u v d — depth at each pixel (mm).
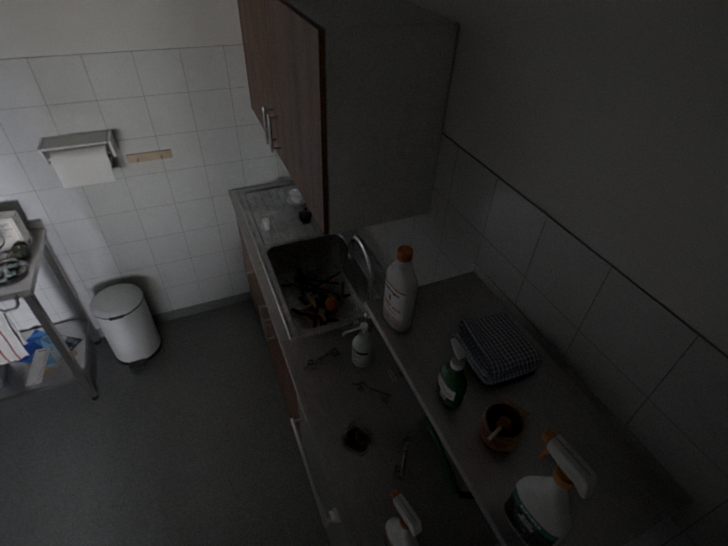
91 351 2662
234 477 2131
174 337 2777
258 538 1933
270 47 1532
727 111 645
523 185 1090
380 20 1137
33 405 2368
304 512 2025
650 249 811
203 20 1940
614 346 933
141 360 2578
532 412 999
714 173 681
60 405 2377
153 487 2076
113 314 2332
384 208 1464
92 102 1953
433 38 1165
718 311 723
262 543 1919
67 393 2435
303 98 1286
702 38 653
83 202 2203
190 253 2639
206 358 2665
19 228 1995
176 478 2113
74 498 2020
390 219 1506
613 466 909
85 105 1949
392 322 1157
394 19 1155
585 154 898
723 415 748
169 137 2181
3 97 1811
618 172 837
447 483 1284
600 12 795
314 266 2277
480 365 1045
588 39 831
